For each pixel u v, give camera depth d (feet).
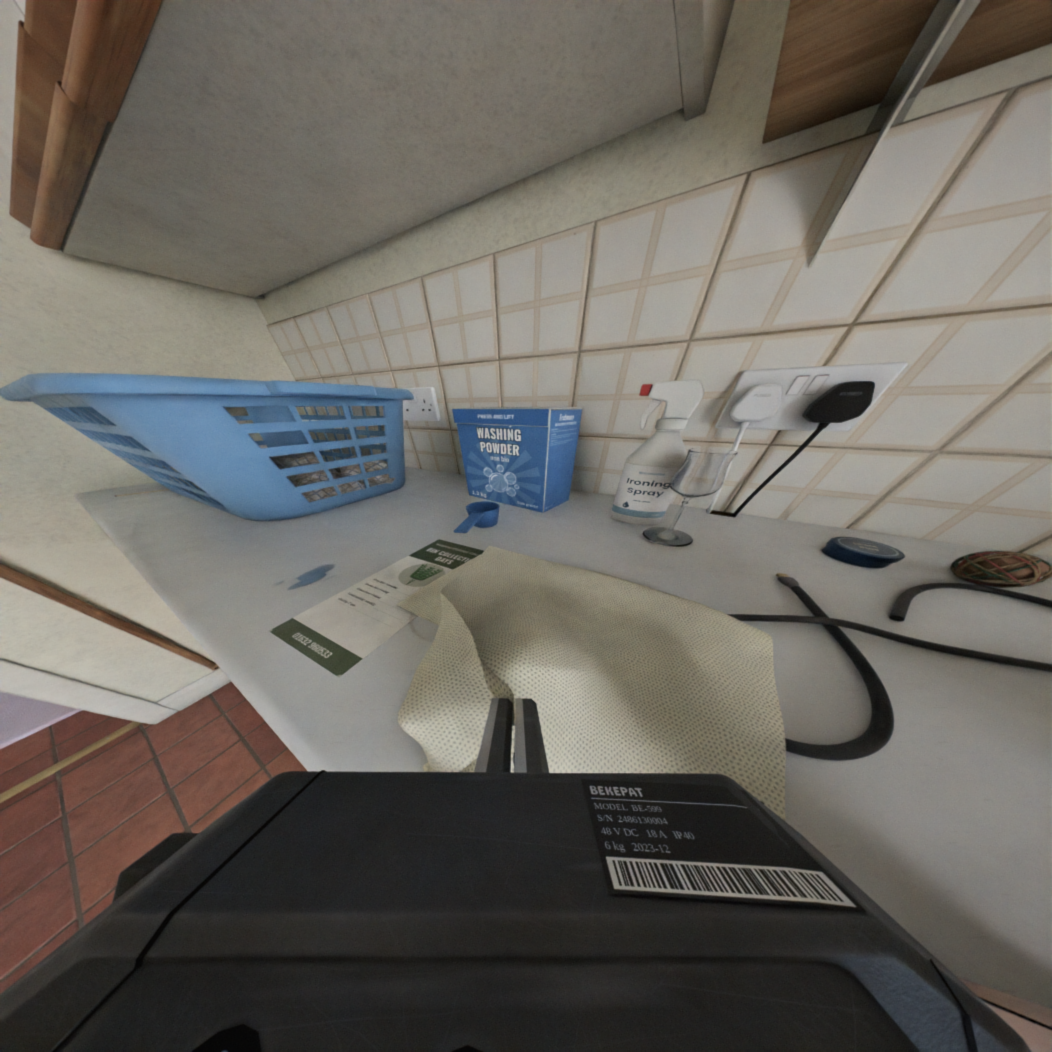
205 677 2.962
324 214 1.229
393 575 0.944
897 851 0.356
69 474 1.851
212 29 0.626
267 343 2.389
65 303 1.627
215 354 2.173
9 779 2.350
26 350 1.588
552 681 0.443
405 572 0.961
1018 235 0.706
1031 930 0.302
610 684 0.539
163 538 1.229
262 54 0.671
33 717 2.798
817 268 0.877
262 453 1.143
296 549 1.126
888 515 1.176
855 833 0.371
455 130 0.859
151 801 2.212
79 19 0.616
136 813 2.149
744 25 0.713
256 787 2.289
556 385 1.498
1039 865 0.344
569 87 0.746
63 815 2.141
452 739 0.388
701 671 0.559
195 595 0.853
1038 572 0.773
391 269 1.548
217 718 2.804
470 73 0.713
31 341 1.590
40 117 0.890
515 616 0.649
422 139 0.888
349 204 1.170
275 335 2.360
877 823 0.380
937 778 0.425
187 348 2.051
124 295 1.769
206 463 1.066
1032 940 0.296
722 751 0.449
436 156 0.948
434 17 0.610
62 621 2.059
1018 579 0.803
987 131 0.651
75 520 1.939
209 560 1.049
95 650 2.251
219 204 1.164
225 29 0.627
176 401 0.892
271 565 1.013
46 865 1.904
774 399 1.051
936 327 0.843
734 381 1.142
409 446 2.440
